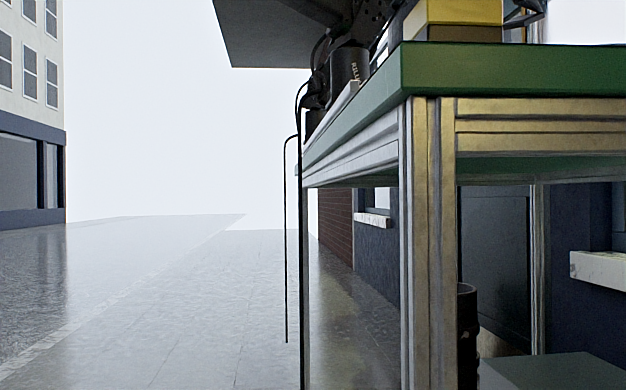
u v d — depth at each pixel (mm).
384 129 379
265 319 3694
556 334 1761
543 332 1572
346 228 6585
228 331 3379
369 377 2474
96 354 2926
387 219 4157
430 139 317
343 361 2721
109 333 3385
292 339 3161
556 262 1756
